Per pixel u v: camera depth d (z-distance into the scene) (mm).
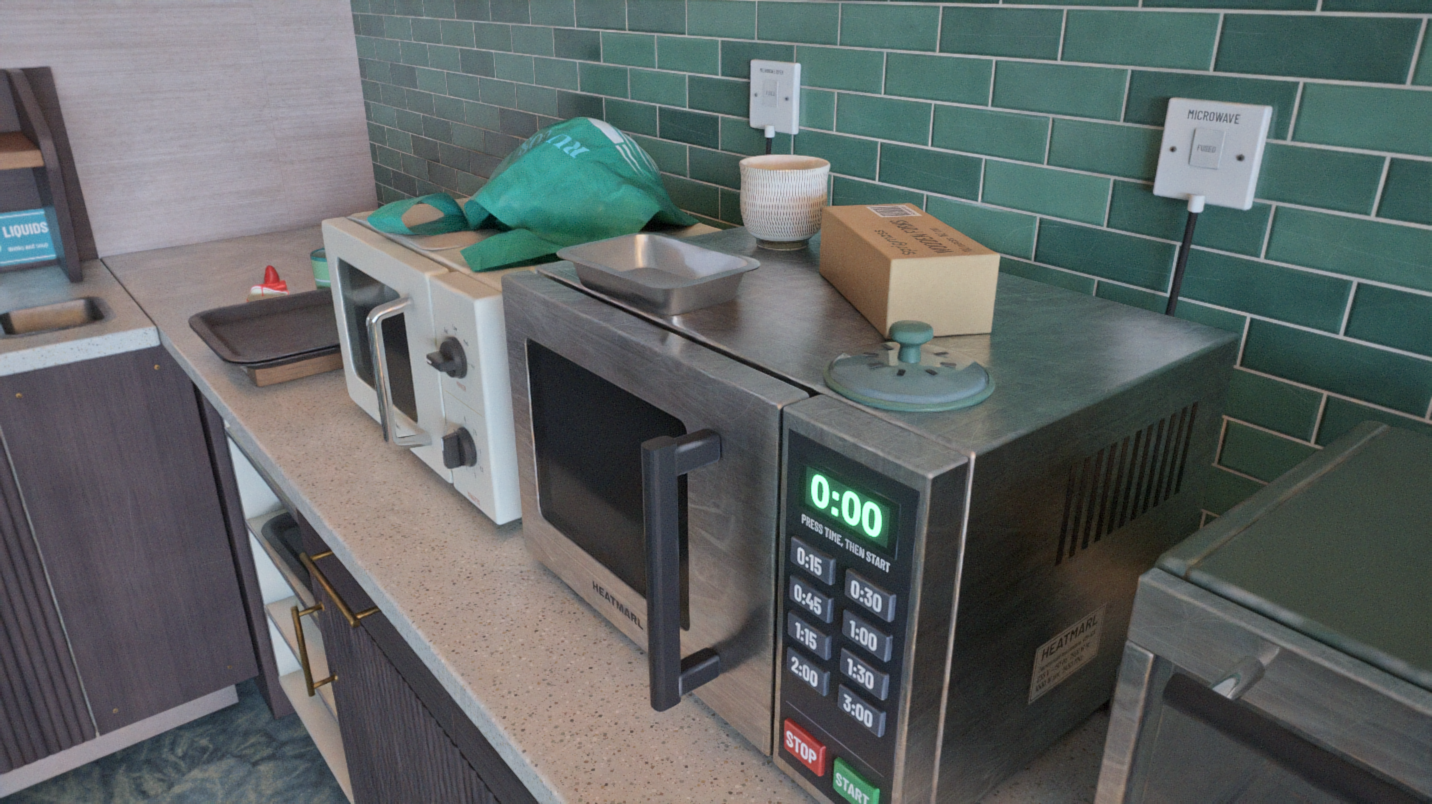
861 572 601
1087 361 690
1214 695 429
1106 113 925
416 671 1119
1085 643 737
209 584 1959
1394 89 742
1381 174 762
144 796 1912
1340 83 769
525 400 922
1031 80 977
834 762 666
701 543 740
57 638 1810
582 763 763
